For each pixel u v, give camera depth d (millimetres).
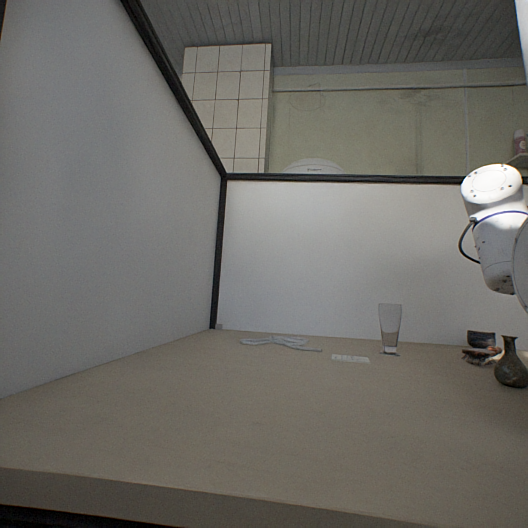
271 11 1853
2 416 379
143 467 284
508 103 2096
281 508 249
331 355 963
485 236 620
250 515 250
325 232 1580
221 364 743
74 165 559
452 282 1477
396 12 1817
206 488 259
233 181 1676
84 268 599
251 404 473
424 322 1465
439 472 308
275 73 2323
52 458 292
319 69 2274
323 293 1537
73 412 401
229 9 1857
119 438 337
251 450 328
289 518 247
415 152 2121
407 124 2156
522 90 2098
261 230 1619
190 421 394
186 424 384
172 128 989
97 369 622
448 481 293
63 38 523
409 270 1507
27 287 471
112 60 659
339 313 1515
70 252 559
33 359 488
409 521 238
